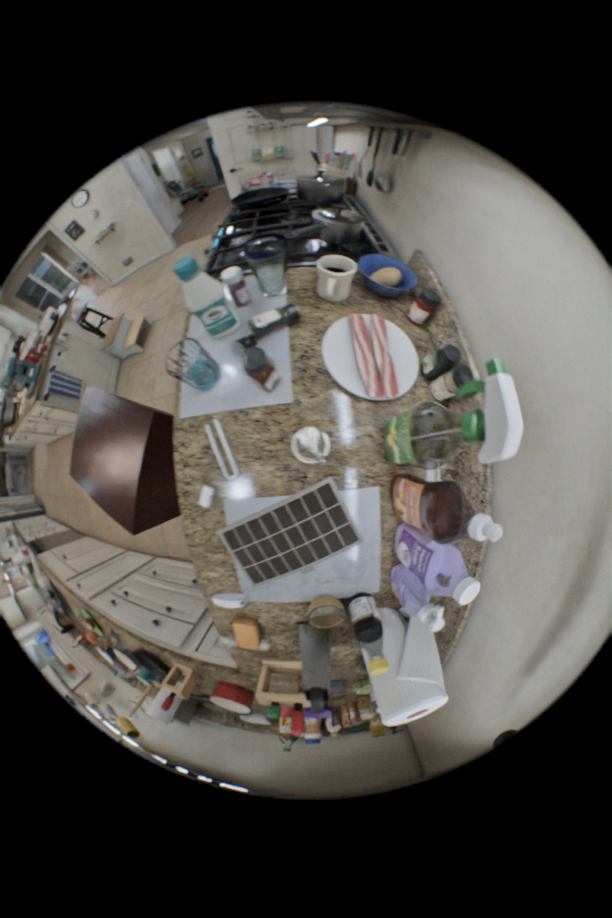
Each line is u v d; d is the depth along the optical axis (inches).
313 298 15.22
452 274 9.52
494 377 4.48
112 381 48.52
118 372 51.08
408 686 5.10
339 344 14.67
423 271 12.11
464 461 13.34
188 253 53.88
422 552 10.20
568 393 3.86
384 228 14.92
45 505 48.22
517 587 6.34
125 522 16.17
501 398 4.35
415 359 14.38
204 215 56.06
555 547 4.34
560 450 4.87
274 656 13.89
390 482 14.67
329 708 12.27
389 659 8.04
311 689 6.80
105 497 16.24
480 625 8.34
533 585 5.04
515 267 3.81
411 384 14.22
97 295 53.80
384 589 14.32
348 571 14.34
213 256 14.13
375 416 14.84
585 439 3.08
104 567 29.99
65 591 13.10
